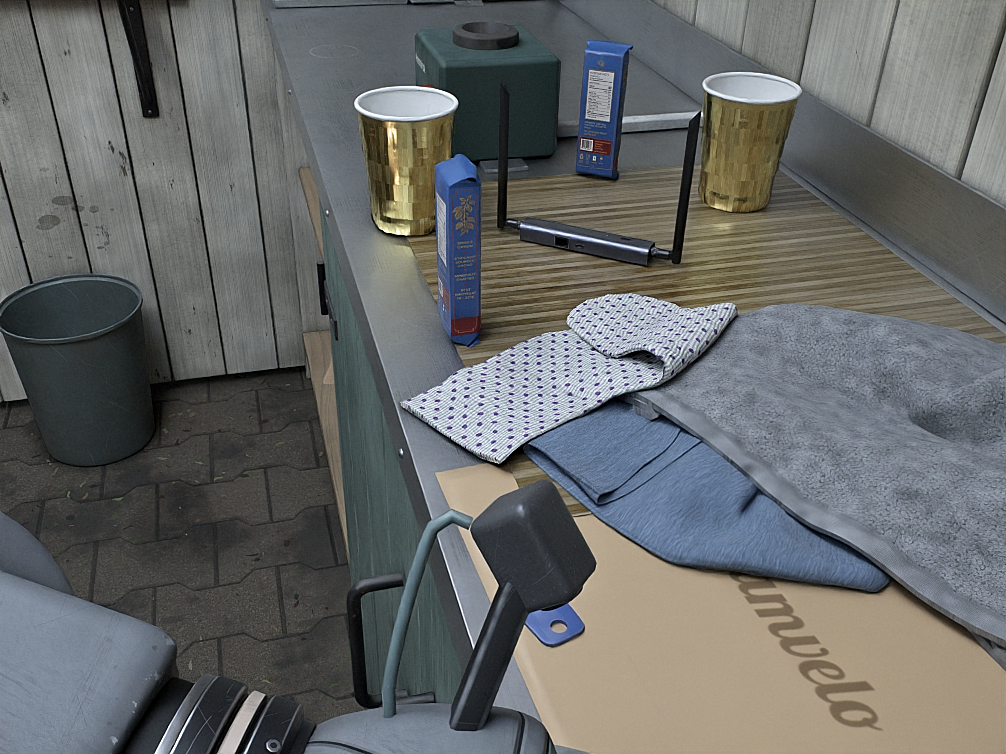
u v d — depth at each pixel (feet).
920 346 1.822
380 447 2.376
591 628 1.414
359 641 2.270
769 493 1.609
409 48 3.996
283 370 7.280
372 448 2.570
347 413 3.204
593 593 1.471
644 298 2.222
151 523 5.851
